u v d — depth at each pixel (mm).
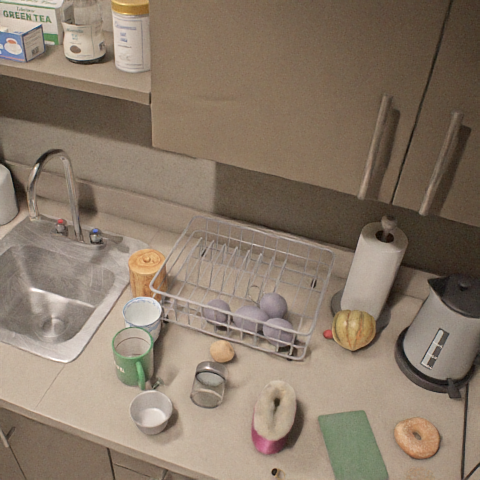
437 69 690
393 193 851
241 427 1047
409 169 794
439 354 1086
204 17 746
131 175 1406
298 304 1301
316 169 846
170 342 1190
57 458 1266
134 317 1182
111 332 1199
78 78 975
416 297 1341
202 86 817
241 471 979
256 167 879
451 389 1094
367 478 972
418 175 796
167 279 1333
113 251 1389
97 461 1196
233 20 736
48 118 1372
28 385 1081
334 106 770
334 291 1341
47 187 1513
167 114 868
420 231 1234
